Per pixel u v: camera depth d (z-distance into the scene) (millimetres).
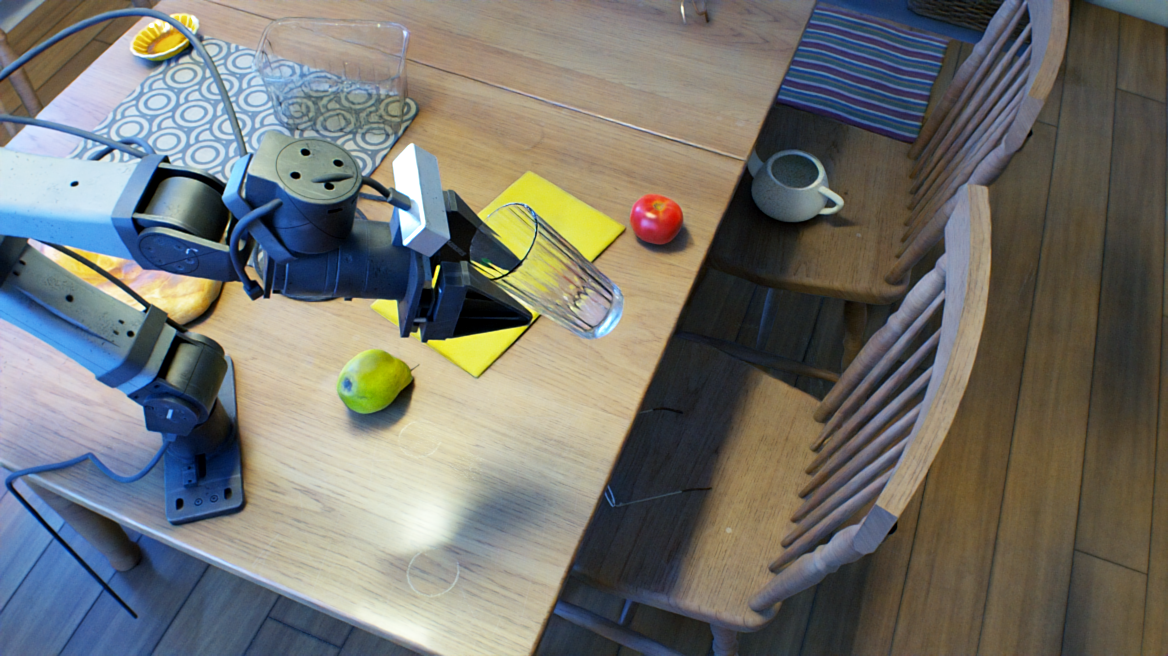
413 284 713
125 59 1347
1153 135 2500
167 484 953
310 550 931
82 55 2493
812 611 1696
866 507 1821
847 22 2703
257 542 933
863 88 2540
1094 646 1677
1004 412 1962
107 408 1013
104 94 1302
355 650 1619
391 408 1029
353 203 660
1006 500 1843
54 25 2566
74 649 1591
